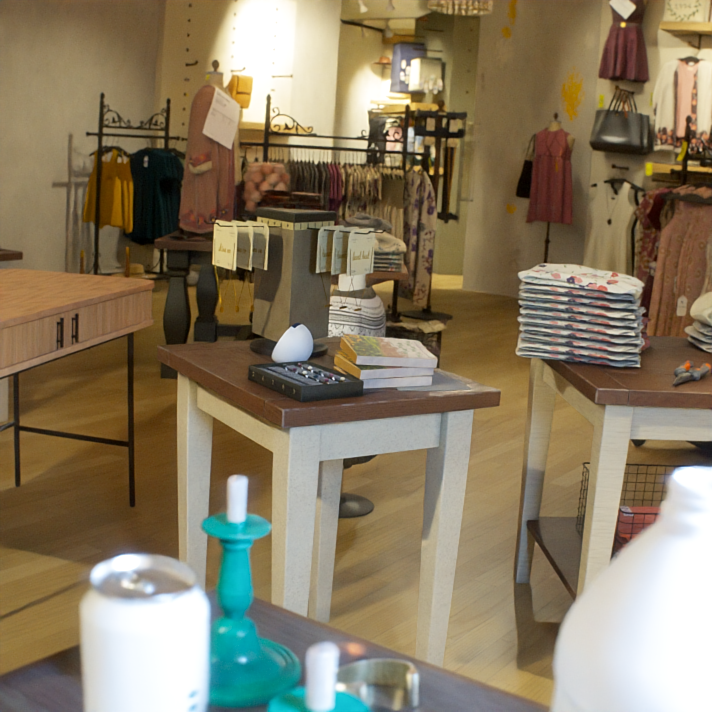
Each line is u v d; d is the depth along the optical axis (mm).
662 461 4280
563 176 8501
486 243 9682
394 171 6718
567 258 9207
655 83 8483
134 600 472
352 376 1987
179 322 5209
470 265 9816
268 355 2244
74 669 715
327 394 1867
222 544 702
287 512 1871
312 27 10283
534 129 9225
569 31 8878
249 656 713
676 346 2732
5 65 7382
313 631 812
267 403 1827
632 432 2207
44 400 4643
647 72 8350
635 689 415
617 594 442
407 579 2906
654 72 8473
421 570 2147
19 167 7682
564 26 8899
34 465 3686
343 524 3324
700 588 421
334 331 3176
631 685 417
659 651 415
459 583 2898
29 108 7650
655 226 6115
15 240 7779
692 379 2272
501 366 6161
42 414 4399
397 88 11415
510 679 2340
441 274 11079
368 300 3288
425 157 7550
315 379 1928
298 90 10285
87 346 2774
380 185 6576
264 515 3357
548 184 8541
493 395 2035
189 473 2283
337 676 708
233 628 712
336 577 2890
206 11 8912
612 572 456
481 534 3305
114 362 5575
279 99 9951
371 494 3645
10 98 7484
